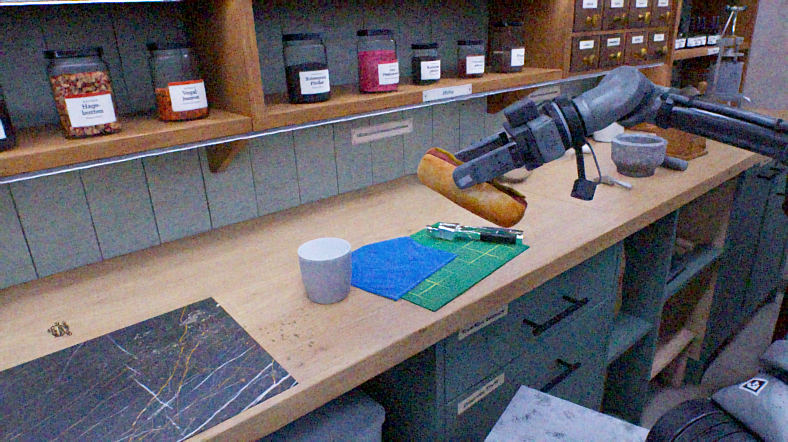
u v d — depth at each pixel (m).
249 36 0.809
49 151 0.681
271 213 1.226
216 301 0.837
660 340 1.788
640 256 1.413
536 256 0.945
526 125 0.613
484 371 0.915
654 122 0.590
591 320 1.143
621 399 1.585
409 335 0.729
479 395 0.925
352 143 1.317
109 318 0.803
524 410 0.808
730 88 1.699
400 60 1.349
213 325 0.769
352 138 1.313
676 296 1.872
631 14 1.531
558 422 0.781
